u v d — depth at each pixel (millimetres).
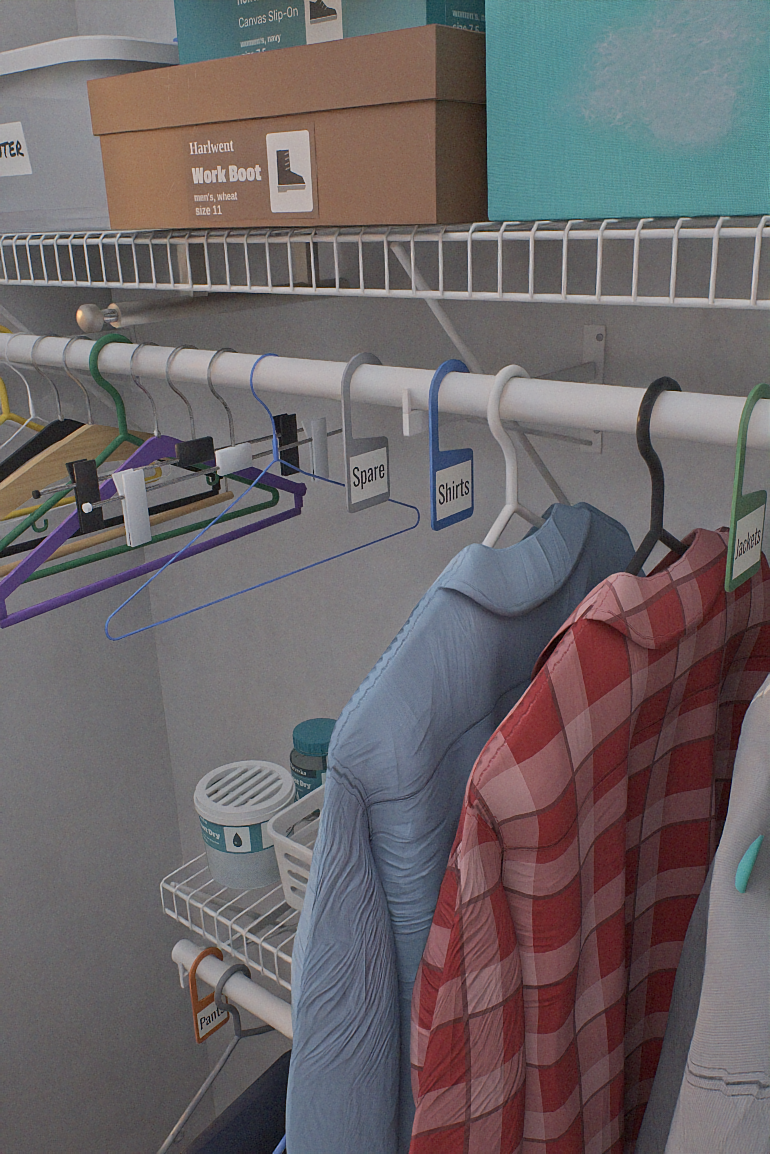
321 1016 662
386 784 674
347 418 829
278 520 1210
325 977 657
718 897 500
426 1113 604
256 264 1273
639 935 834
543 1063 701
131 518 879
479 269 1067
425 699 691
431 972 674
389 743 663
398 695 670
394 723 665
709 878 710
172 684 1675
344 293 801
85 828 1632
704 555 740
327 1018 666
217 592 1523
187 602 1580
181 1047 1912
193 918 1857
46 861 1585
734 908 496
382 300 1162
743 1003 483
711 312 923
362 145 727
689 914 853
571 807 633
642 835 794
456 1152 624
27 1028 1619
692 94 601
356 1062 692
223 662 1565
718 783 900
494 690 761
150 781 1721
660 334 960
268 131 778
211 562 1511
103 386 1043
